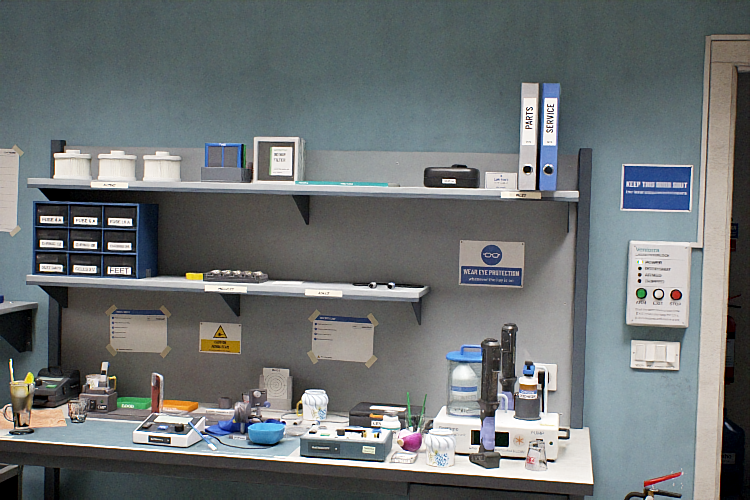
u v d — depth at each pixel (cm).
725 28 327.7
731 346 596.4
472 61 342.9
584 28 335.8
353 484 286.8
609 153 335.8
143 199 362.2
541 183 309.1
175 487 368.0
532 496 279.2
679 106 331.2
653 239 334.3
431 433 283.8
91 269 341.7
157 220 352.9
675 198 332.3
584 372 334.2
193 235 359.3
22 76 373.0
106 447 295.1
